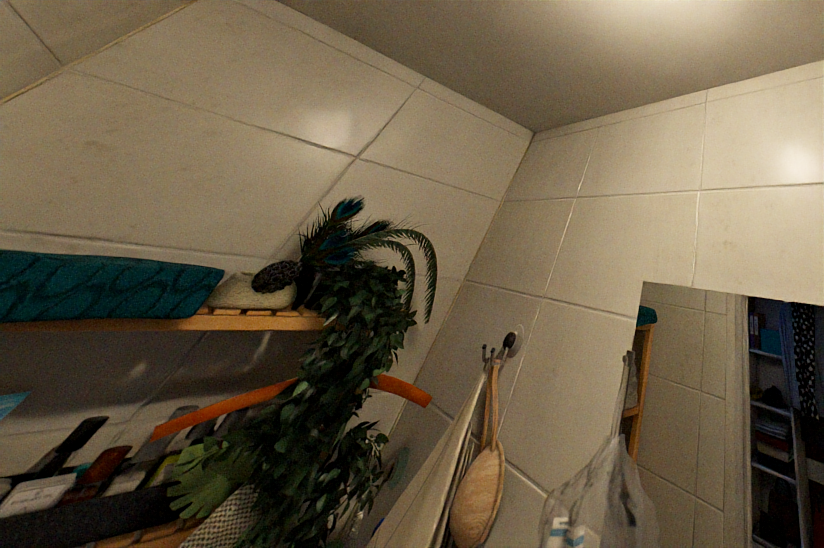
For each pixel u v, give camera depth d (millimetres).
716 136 733
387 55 916
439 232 921
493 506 504
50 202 500
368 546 532
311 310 603
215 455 430
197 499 452
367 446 567
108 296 426
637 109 976
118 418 502
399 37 831
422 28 785
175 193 591
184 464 410
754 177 616
